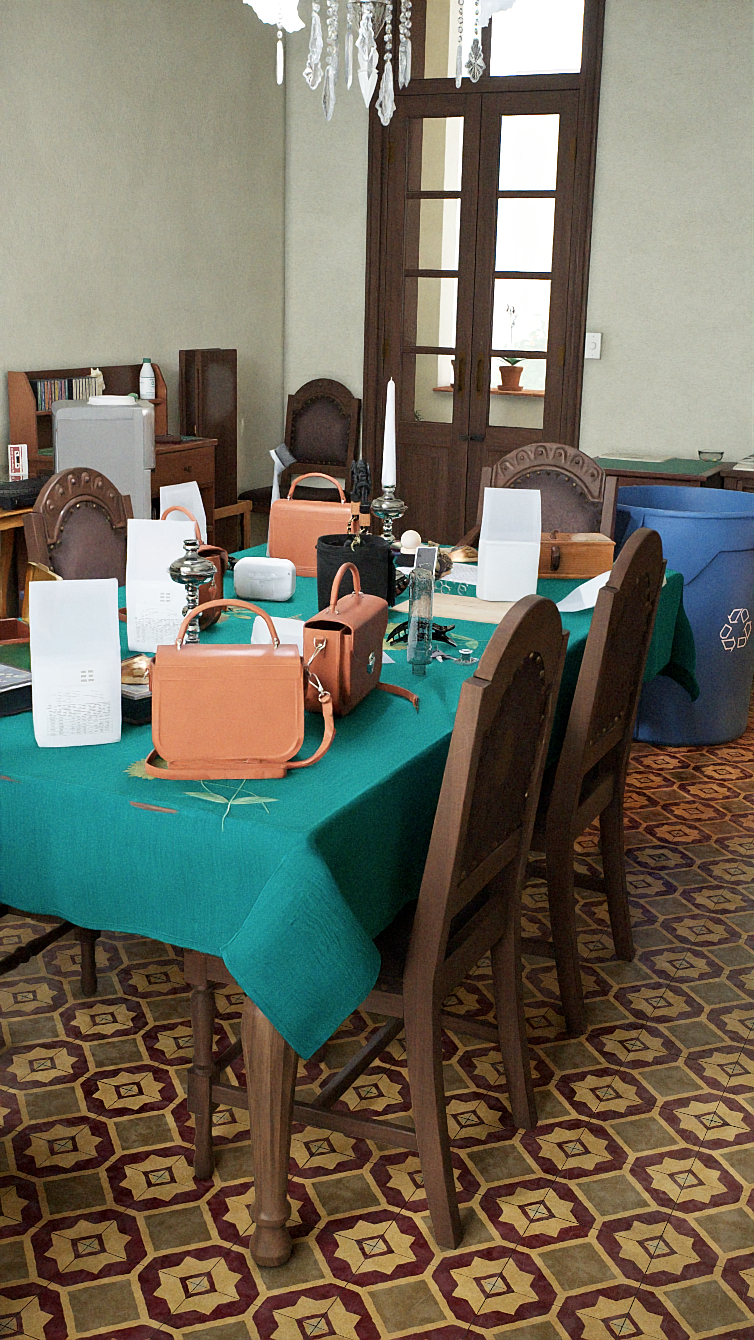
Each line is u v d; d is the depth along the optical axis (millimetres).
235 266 6656
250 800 1948
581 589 3070
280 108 6841
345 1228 2240
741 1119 2564
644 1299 2099
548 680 2278
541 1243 2217
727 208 6135
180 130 6112
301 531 3497
